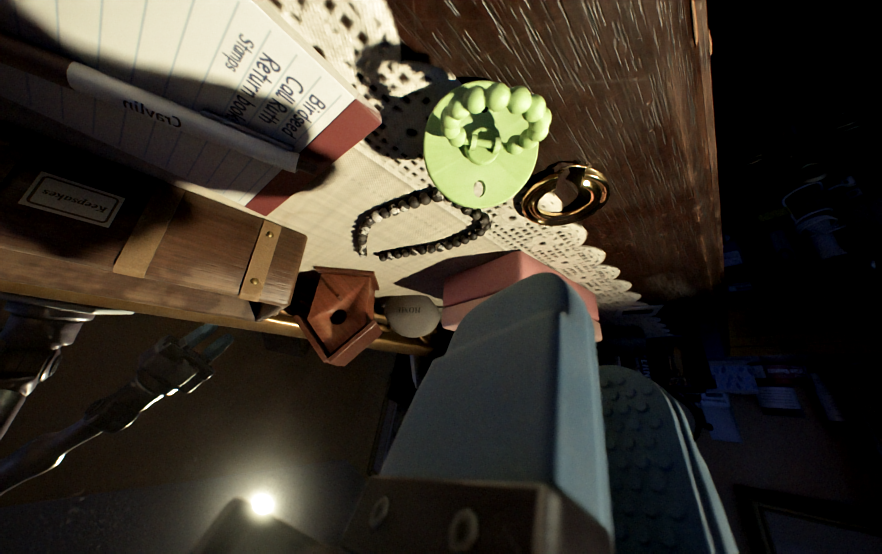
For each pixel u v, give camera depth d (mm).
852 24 686
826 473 841
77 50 101
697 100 119
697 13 96
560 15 90
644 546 51
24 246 133
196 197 184
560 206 178
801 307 692
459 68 106
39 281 189
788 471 889
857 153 710
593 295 315
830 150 744
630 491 58
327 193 178
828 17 676
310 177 157
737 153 880
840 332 628
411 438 54
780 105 843
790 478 882
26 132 141
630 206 177
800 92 820
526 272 229
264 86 110
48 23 94
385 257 250
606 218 190
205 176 161
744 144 876
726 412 975
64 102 121
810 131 771
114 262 152
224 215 192
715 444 1014
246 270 193
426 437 50
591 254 236
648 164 144
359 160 151
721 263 266
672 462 56
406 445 54
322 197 182
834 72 785
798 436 895
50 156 145
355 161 151
